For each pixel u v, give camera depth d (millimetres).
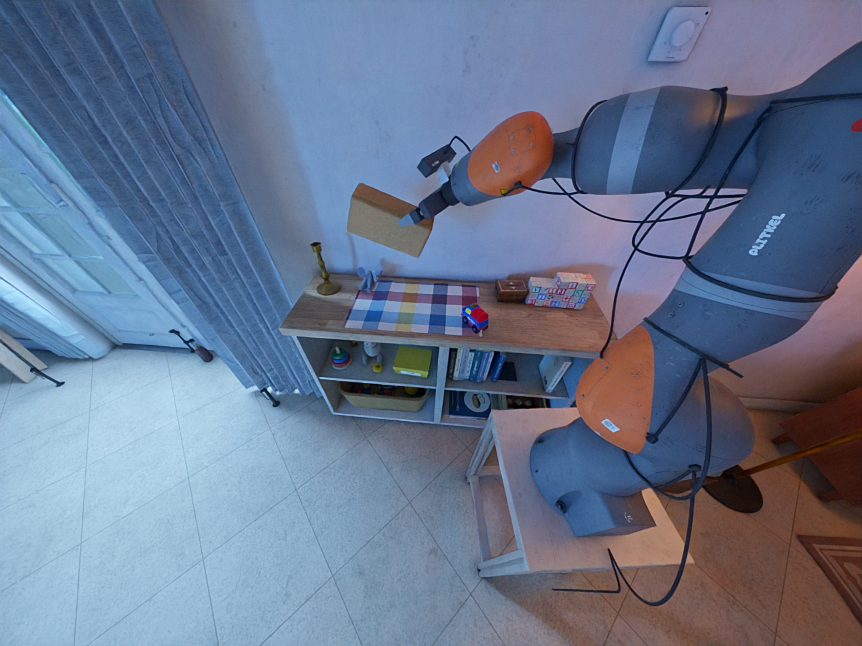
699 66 645
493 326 950
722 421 373
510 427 803
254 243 949
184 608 1011
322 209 988
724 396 389
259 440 1459
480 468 1149
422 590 1050
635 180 389
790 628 986
